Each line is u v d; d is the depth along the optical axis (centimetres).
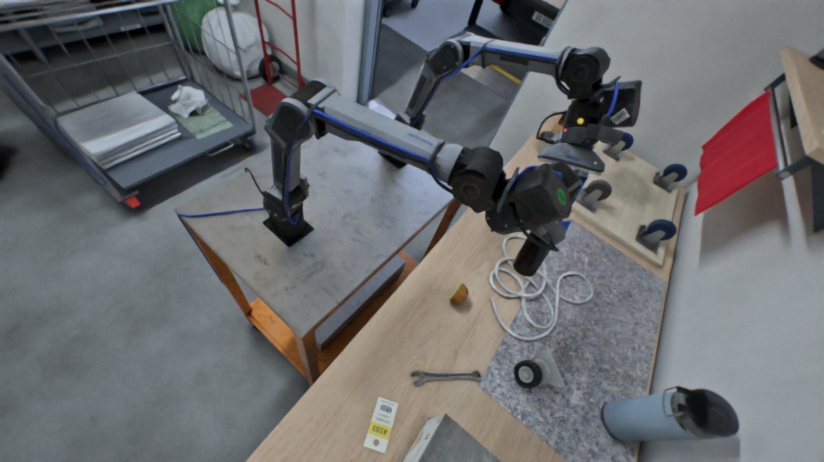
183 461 120.3
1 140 173.7
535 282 93.1
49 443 115.0
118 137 153.9
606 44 130.7
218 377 137.3
